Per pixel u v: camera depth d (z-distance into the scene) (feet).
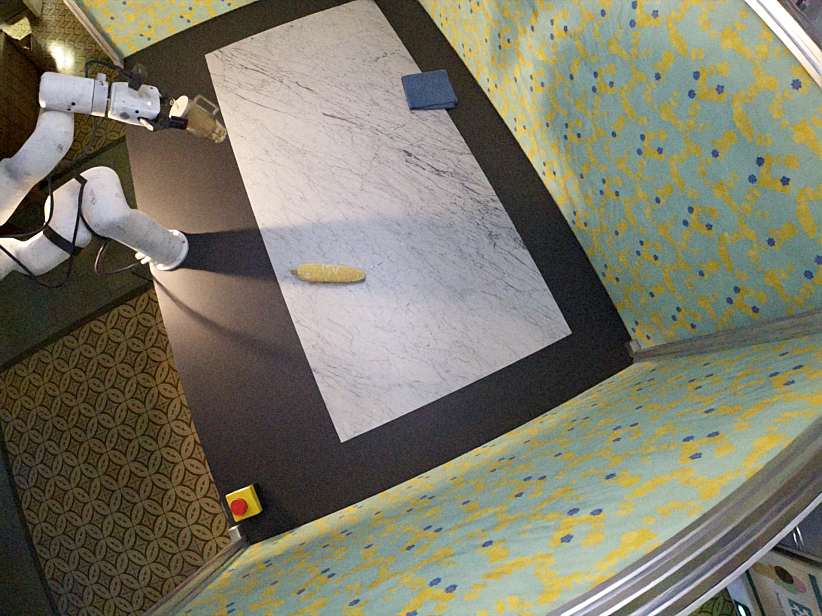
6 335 5.914
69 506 5.238
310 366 3.130
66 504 5.243
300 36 4.003
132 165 3.602
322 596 1.412
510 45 2.997
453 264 3.346
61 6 8.155
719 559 0.635
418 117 3.715
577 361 3.154
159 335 5.960
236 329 3.201
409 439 3.003
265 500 2.873
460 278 3.316
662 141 2.043
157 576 5.037
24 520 5.128
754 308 1.864
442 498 2.102
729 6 1.290
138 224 2.703
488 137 3.669
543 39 2.585
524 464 2.037
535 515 1.371
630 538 0.932
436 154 3.610
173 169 3.582
